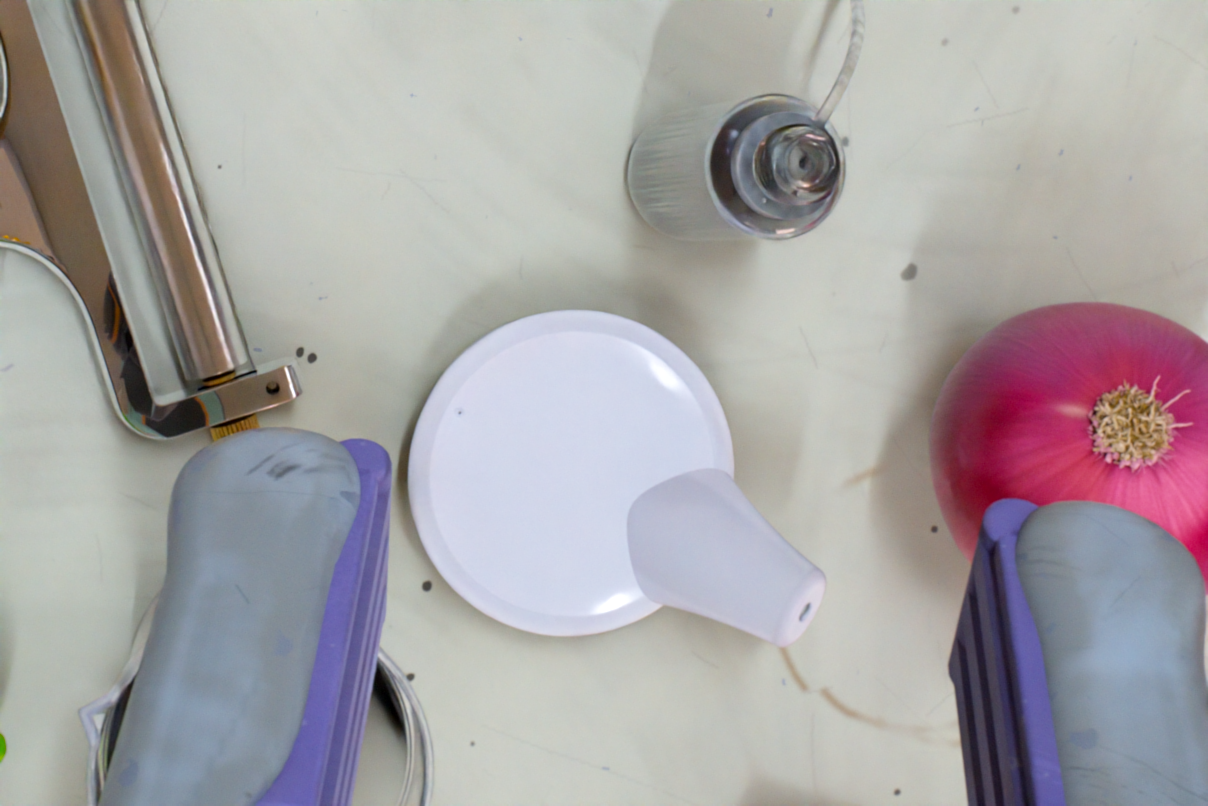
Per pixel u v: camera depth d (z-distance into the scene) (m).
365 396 0.637
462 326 0.639
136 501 0.631
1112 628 0.153
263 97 0.631
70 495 0.629
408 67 0.636
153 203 0.613
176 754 0.144
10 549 0.627
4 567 0.627
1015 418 0.582
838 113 0.649
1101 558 0.157
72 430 0.628
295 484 0.159
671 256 0.645
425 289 0.638
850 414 0.652
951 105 0.653
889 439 0.653
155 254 0.615
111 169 0.628
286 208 0.633
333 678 0.149
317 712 0.147
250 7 0.630
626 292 0.644
